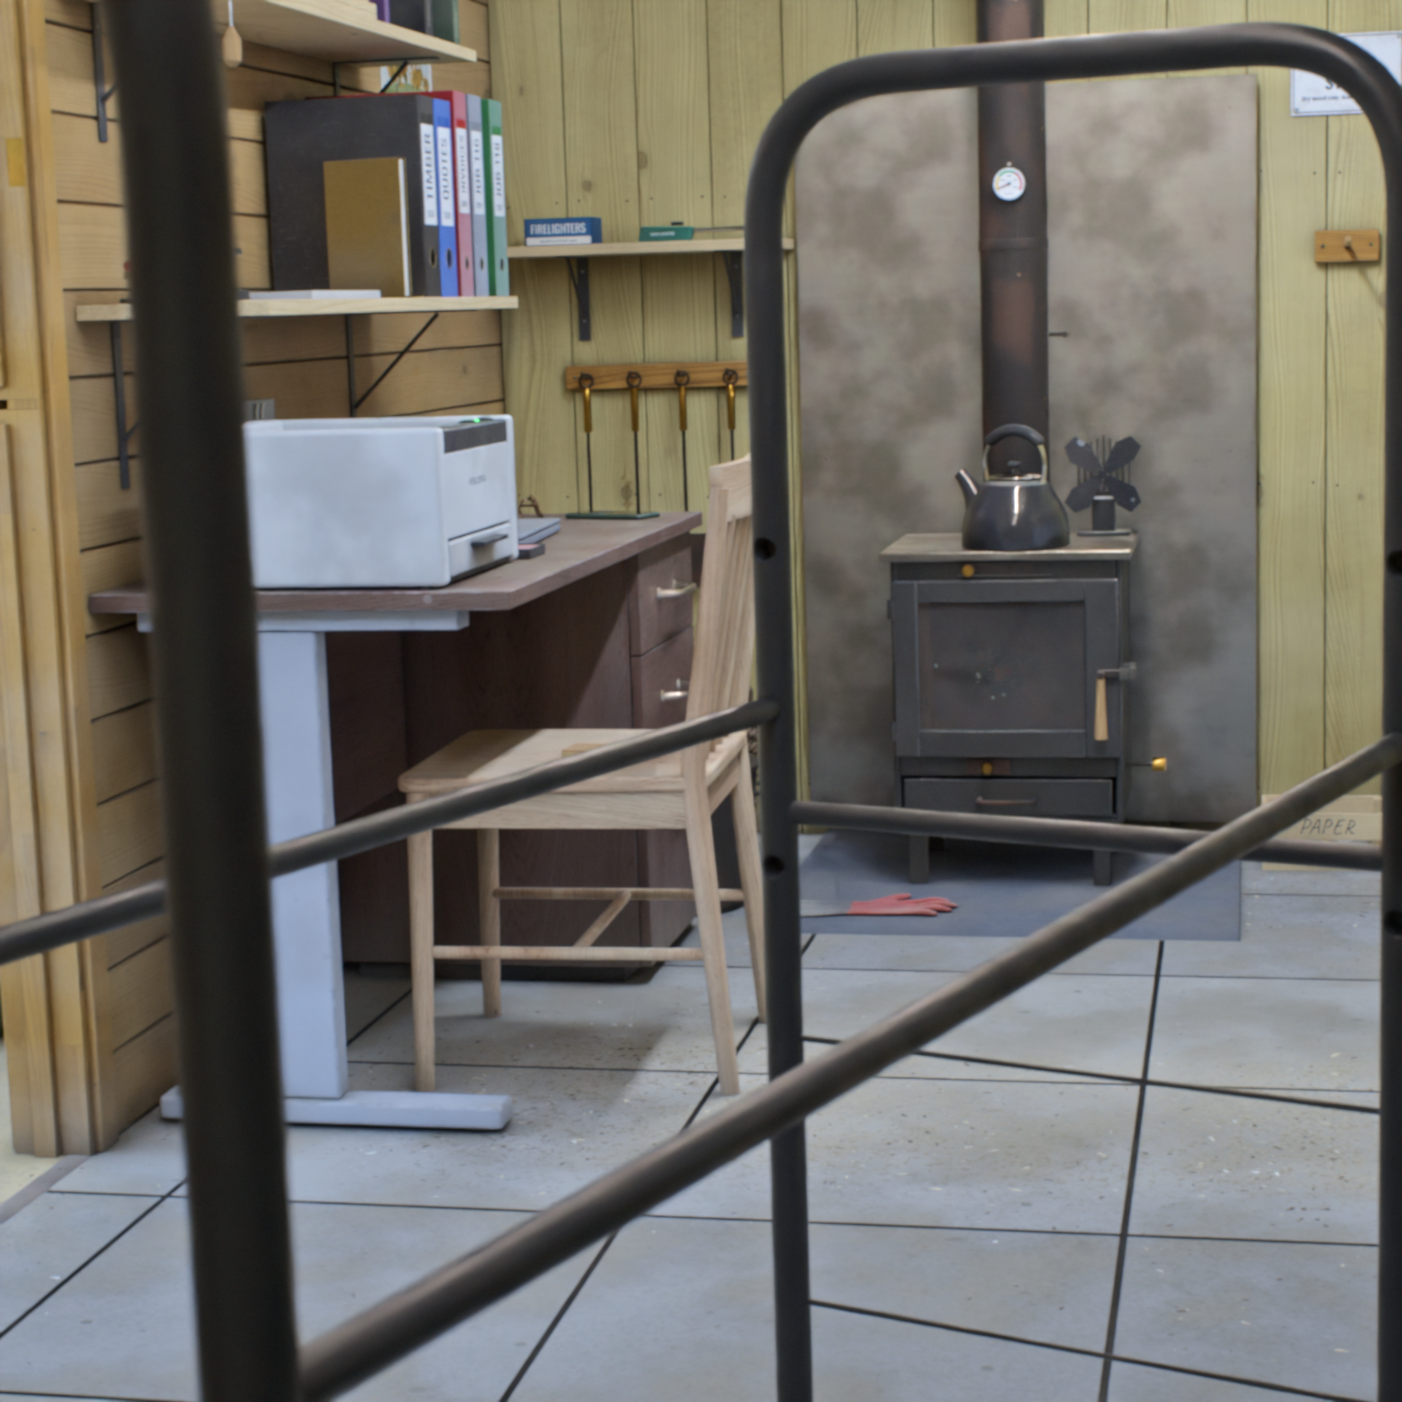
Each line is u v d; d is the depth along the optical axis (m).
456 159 4.244
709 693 3.597
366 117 4.070
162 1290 3.005
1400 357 1.708
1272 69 5.052
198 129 0.678
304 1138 3.545
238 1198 0.718
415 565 3.413
